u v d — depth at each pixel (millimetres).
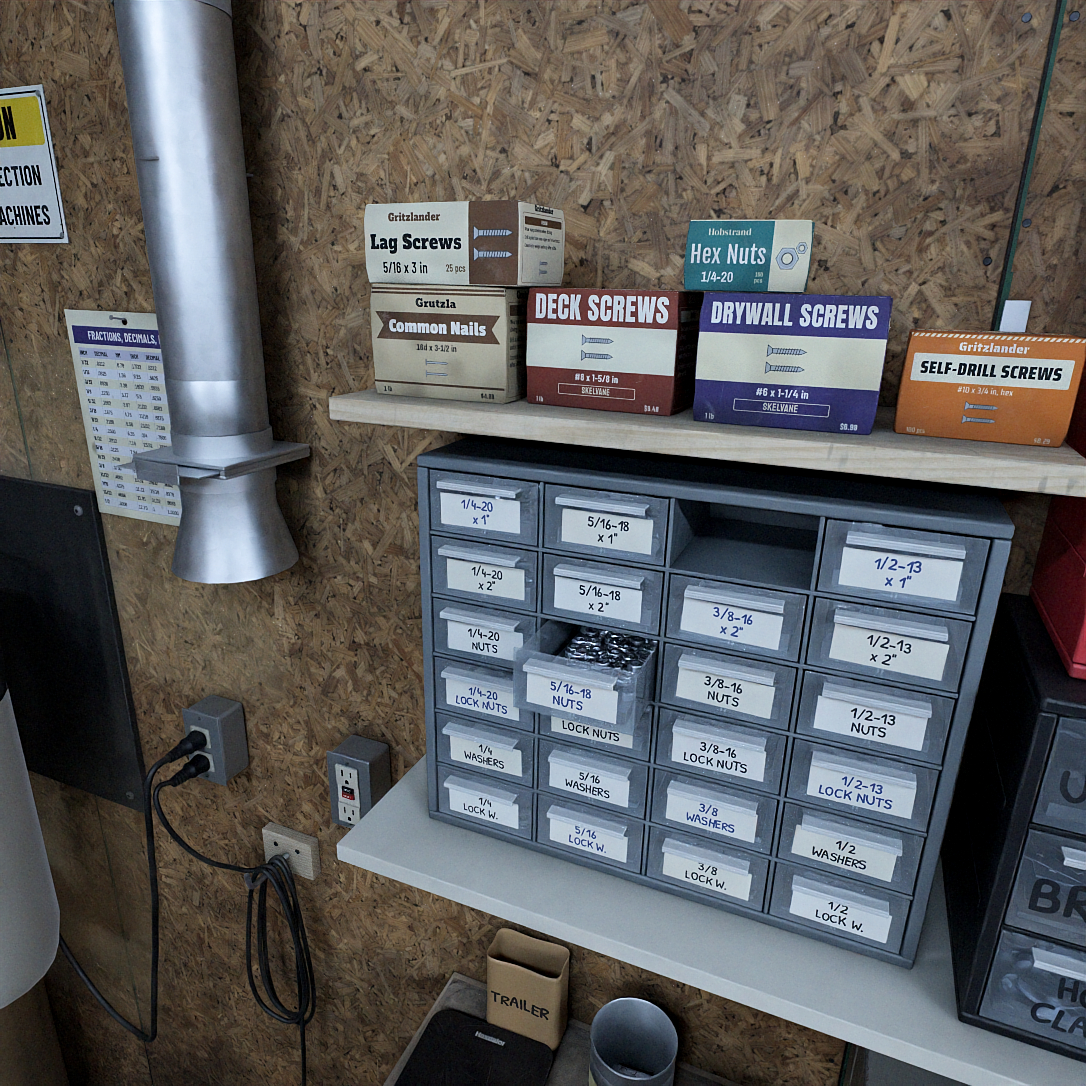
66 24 882
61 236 976
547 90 696
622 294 573
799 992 608
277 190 836
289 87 795
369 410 634
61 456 1103
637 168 685
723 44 632
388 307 639
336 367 873
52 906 1148
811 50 609
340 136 789
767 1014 901
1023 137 573
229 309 792
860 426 526
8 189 990
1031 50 557
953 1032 578
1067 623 537
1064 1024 562
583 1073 956
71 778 1318
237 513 855
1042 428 498
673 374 573
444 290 617
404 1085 919
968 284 613
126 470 1052
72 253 981
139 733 1224
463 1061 948
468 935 1061
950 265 614
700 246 542
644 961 645
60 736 1294
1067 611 542
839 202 632
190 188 744
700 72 644
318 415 903
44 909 1124
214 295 780
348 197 805
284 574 999
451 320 622
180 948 1362
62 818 1391
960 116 584
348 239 820
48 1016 1437
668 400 580
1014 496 644
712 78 642
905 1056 572
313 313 864
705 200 671
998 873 539
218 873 1251
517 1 684
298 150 812
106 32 863
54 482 1126
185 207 748
